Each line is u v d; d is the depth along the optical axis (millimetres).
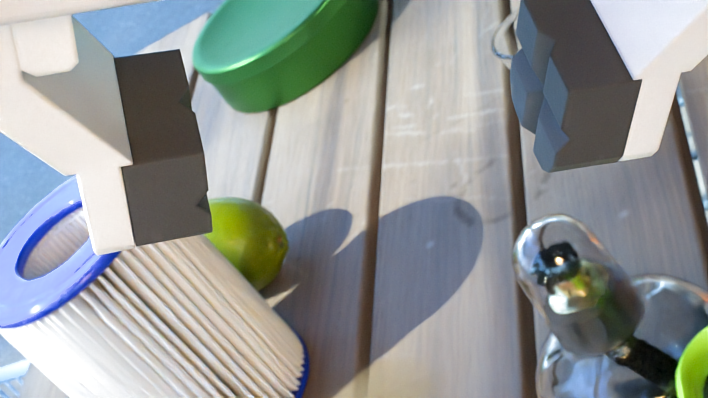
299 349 685
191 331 628
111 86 151
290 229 795
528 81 170
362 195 775
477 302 644
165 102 152
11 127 136
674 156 636
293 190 827
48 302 587
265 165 884
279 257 741
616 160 168
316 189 811
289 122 896
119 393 623
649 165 642
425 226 716
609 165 660
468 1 871
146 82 154
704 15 148
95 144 141
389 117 822
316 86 911
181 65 156
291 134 882
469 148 745
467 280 661
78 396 633
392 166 779
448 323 646
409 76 844
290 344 677
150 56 157
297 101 911
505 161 715
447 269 677
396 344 657
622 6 159
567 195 663
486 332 624
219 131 949
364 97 859
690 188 616
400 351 652
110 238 155
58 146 140
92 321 596
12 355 2561
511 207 684
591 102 157
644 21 155
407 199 745
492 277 651
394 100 834
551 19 163
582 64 158
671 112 663
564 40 160
